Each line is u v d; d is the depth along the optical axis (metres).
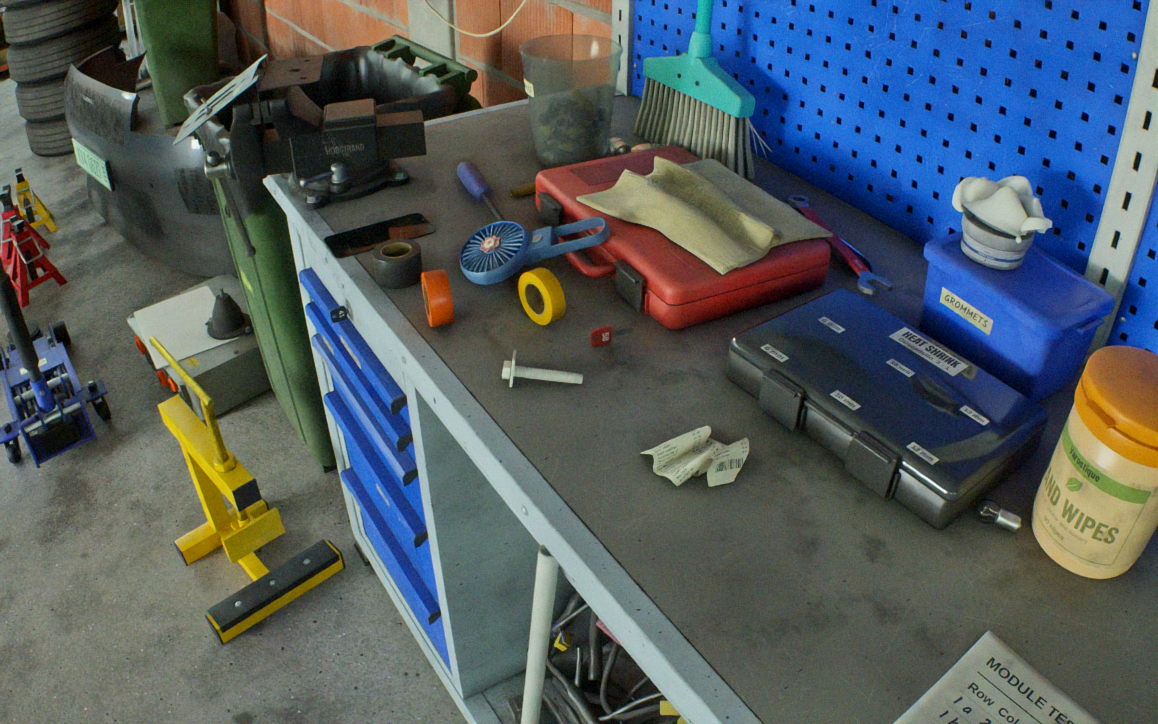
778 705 0.605
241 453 2.158
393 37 1.972
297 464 2.127
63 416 2.053
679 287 0.949
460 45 2.289
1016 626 0.647
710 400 0.886
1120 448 0.601
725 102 1.246
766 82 1.303
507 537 1.316
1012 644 0.633
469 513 1.243
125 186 2.830
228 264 2.785
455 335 0.980
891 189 1.164
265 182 1.401
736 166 1.292
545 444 0.835
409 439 1.161
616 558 0.722
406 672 1.652
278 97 1.167
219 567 1.854
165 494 2.035
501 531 1.301
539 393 0.897
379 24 2.763
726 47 1.350
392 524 1.491
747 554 0.723
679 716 1.276
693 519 0.756
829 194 1.278
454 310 1.021
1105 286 0.896
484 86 2.248
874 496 0.773
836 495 0.776
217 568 1.852
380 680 1.635
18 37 3.508
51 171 3.806
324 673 1.644
